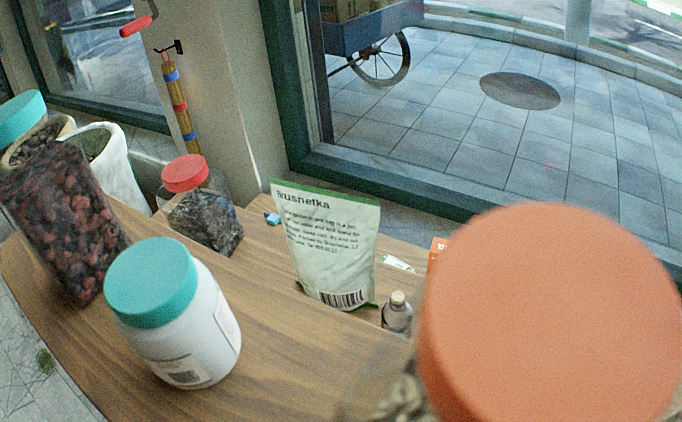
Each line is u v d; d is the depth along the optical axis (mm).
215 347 289
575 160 1853
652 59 2809
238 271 403
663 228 1427
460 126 2154
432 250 699
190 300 264
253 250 671
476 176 1821
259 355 330
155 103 2838
